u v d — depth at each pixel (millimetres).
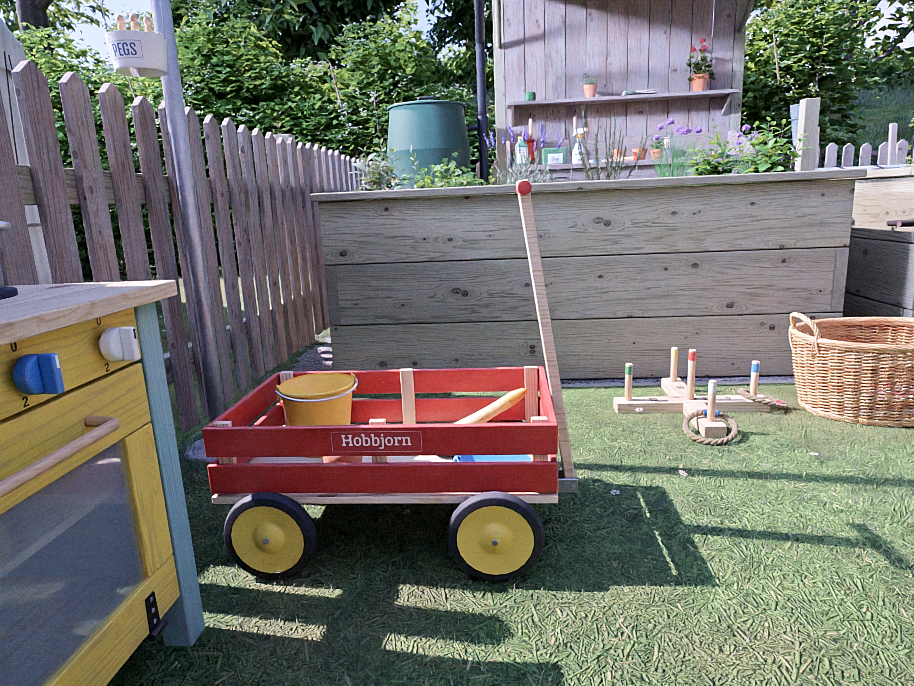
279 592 1036
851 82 5534
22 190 1138
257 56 6328
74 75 1257
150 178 1519
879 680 798
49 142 1183
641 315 2102
